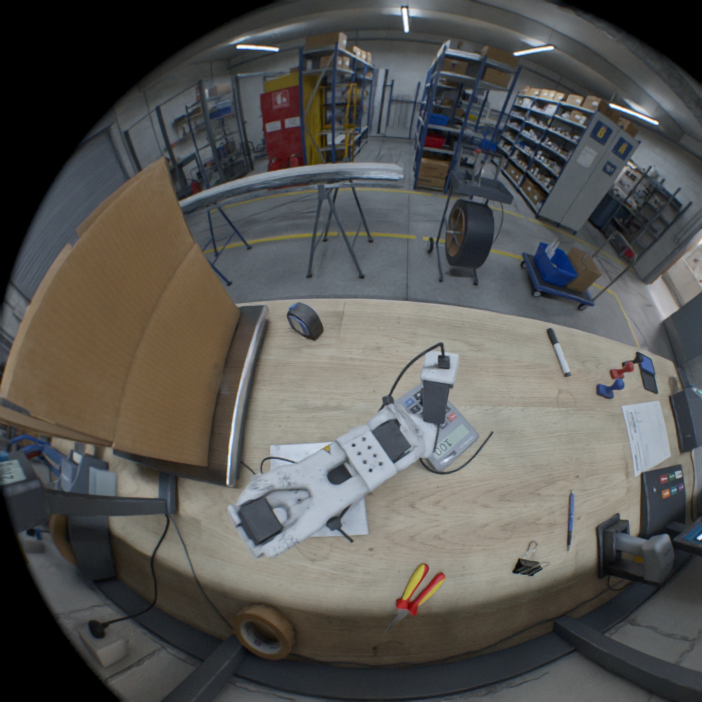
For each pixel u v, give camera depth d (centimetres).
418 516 37.4
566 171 170.6
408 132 333.0
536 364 51.3
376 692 18.5
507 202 114.3
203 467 28.0
